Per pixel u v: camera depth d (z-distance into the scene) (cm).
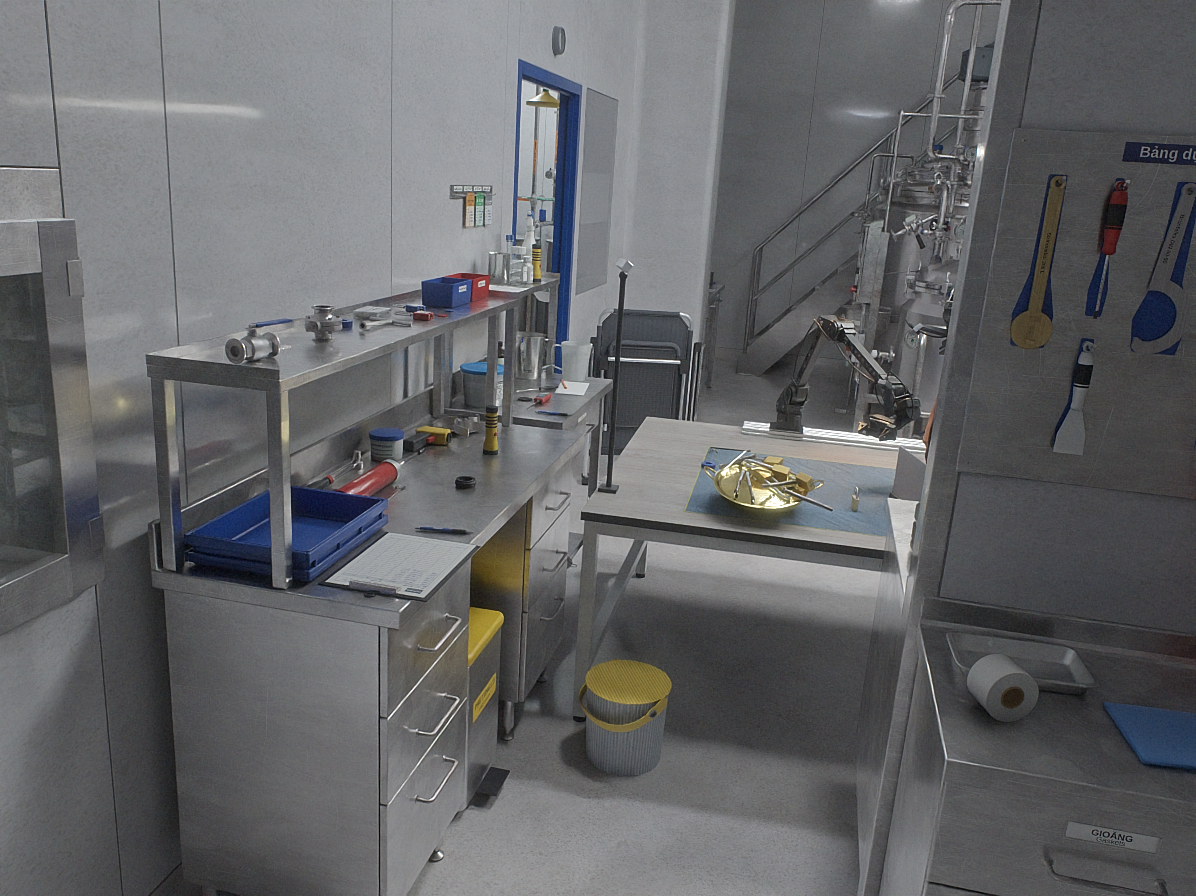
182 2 191.7
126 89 179.7
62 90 165.1
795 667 360.3
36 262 159.8
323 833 202.2
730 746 307.0
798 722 323.3
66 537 174.3
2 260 153.1
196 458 214.2
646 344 538.8
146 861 214.3
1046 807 147.6
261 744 200.0
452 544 215.7
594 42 502.0
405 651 196.1
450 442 297.0
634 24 588.2
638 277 643.9
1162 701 167.7
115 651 195.7
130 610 198.7
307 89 240.1
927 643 183.8
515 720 313.7
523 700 295.1
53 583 172.3
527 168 835.0
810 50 901.8
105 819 199.0
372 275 287.0
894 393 329.9
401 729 199.1
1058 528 182.5
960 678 171.2
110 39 174.3
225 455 224.9
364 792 197.0
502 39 369.5
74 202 170.7
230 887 212.1
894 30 881.5
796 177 932.9
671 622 390.4
